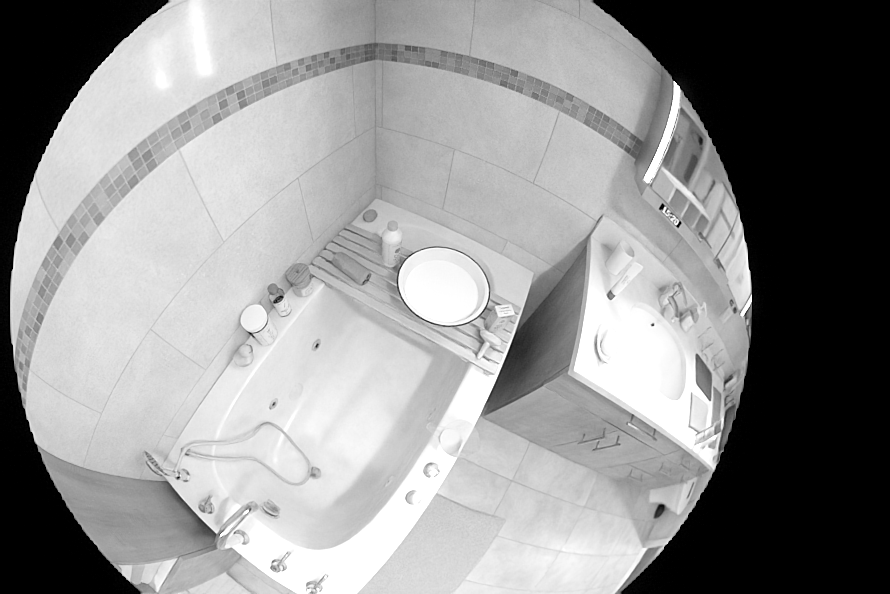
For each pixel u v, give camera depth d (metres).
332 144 0.823
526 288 1.049
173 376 0.653
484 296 0.874
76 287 0.282
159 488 0.619
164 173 0.391
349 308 1.343
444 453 0.758
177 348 0.638
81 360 0.324
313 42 0.471
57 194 0.157
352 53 0.605
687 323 0.545
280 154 0.662
